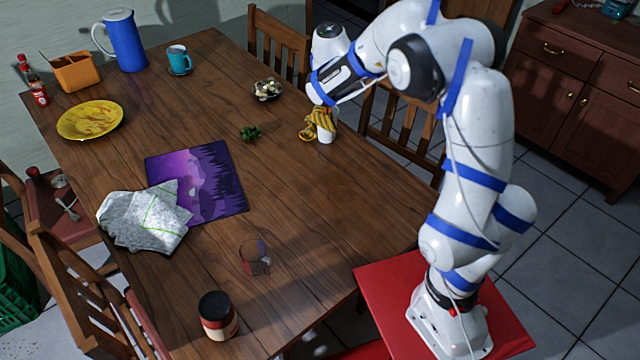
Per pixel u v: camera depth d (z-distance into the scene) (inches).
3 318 66.75
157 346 50.14
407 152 67.07
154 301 41.93
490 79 25.23
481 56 27.26
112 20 63.04
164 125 60.58
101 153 56.30
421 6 28.81
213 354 38.50
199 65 71.62
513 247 83.06
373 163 56.21
